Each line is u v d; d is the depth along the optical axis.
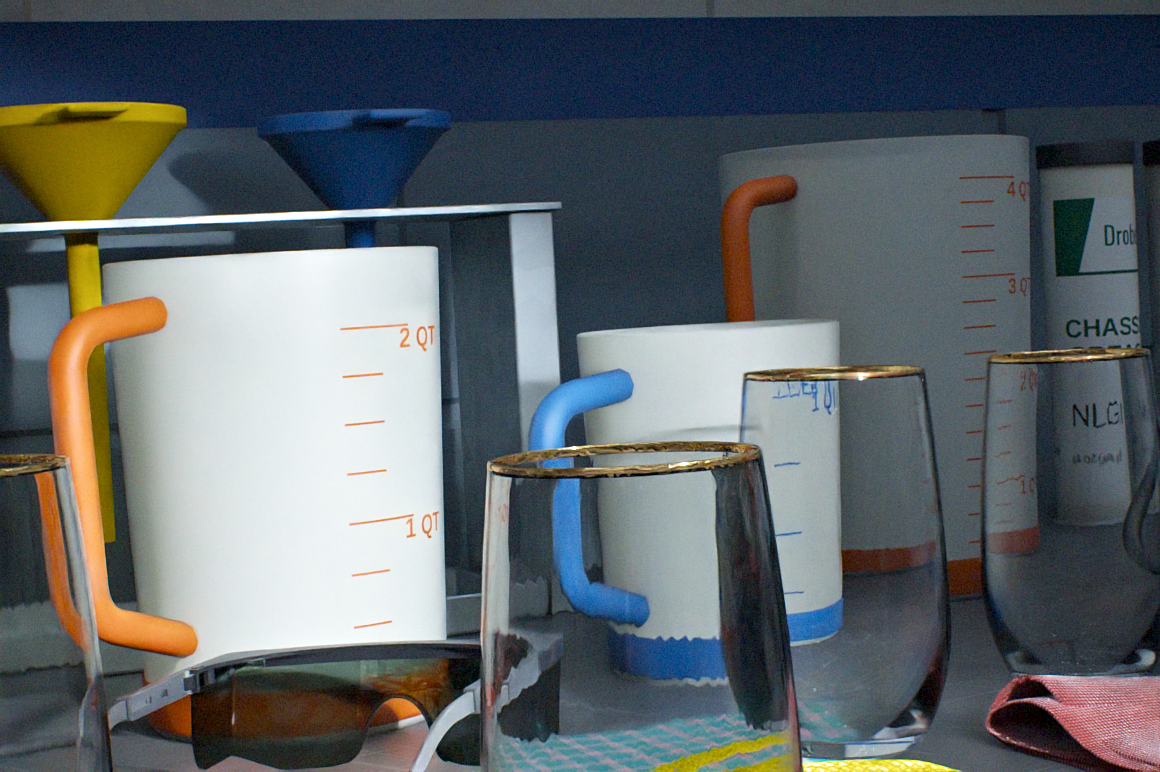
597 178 1.233
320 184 1.033
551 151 1.222
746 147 1.268
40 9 1.115
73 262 0.997
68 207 0.983
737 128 1.265
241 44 1.154
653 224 1.247
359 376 0.793
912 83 1.308
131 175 0.990
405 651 0.749
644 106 1.243
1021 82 1.336
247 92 1.156
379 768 0.750
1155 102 1.374
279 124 1.014
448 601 1.021
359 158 1.017
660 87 1.246
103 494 1.005
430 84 1.194
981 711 0.789
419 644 0.745
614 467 0.446
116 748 0.808
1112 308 1.186
